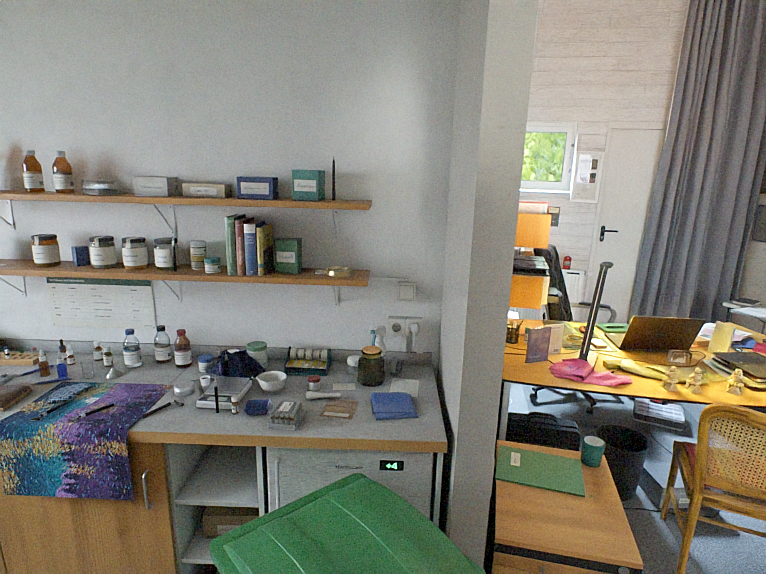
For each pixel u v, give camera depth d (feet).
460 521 5.003
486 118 3.973
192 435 4.831
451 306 5.499
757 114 13.767
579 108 15.327
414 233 6.295
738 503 6.253
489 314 4.413
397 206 6.207
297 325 6.646
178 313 6.623
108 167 6.124
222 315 6.622
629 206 15.751
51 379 5.893
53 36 5.732
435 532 3.984
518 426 8.964
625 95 14.953
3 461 4.880
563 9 14.752
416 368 6.557
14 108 5.951
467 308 4.401
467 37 4.879
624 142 15.322
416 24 5.653
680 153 14.403
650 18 14.307
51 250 6.006
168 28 5.696
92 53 5.777
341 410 5.343
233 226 5.755
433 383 6.114
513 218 4.183
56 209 6.271
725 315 15.229
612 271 16.369
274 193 5.792
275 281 5.811
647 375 7.737
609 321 12.711
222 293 6.540
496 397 4.629
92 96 5.904
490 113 3.963
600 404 12.020
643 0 14.235
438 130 5.959
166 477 5.079
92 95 5.901
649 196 15.544
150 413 5.128
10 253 6.432
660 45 14.418
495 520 5.150
